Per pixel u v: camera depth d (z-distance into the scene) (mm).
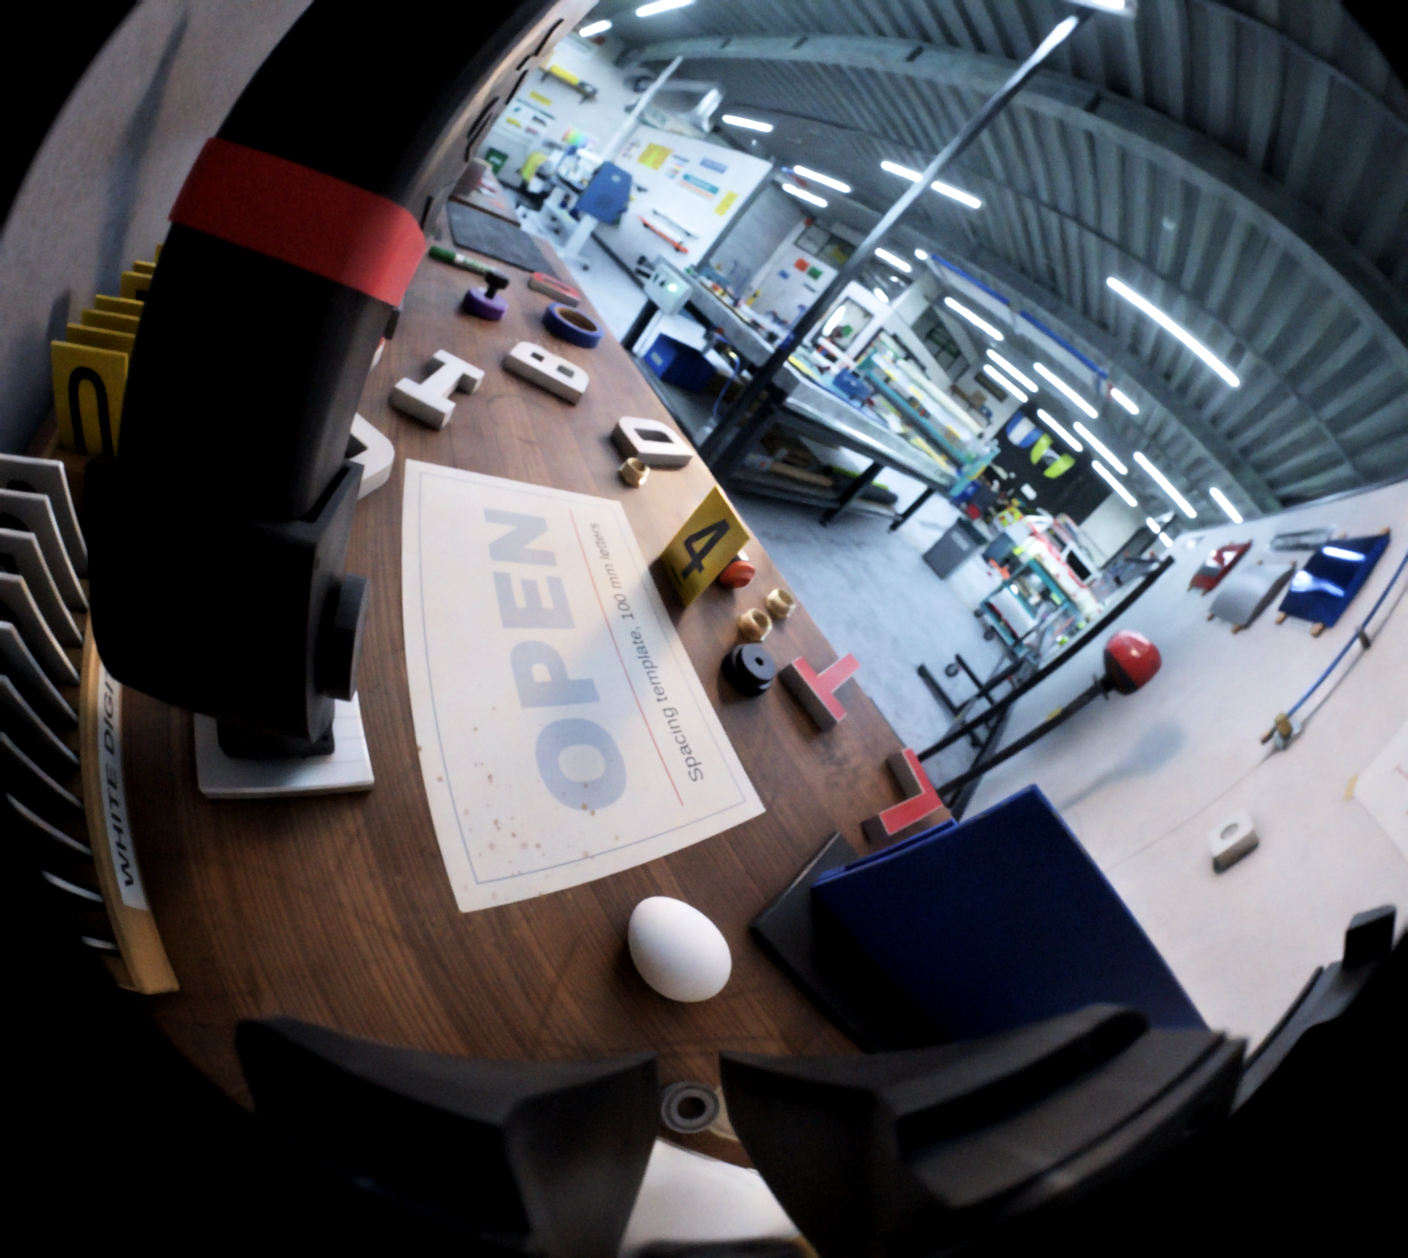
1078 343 5774
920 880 189
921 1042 148
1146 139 1429
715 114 7376
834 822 292
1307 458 2170
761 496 3182
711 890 203
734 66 4931
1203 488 5171
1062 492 11554
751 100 6111
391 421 307
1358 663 309
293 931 68
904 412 4571
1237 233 1528
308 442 62
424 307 458
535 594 292
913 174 4356
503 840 164
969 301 8776
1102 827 772
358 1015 58
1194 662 1098
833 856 257
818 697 370
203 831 66
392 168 52
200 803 73
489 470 349
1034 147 2713
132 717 64
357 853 114
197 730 86
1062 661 1491
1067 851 148
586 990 125
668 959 133
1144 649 863
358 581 93
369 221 53
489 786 180
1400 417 814
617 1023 116
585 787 213
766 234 11097
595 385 601
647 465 527
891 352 10643
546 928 141
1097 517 10826
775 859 241
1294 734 387
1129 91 1410
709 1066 111
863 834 296
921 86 3080
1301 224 903
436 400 334
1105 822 782
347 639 82
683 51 4558
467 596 254
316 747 121
